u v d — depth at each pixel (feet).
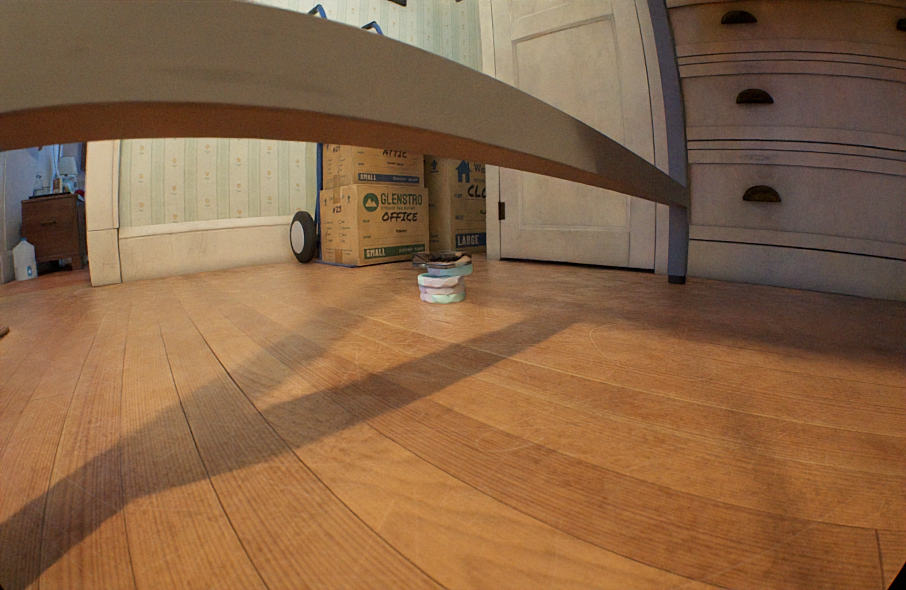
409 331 1.532
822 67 1.534
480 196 5.056
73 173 7.215
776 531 0.325
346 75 0.409
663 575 0.331
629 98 2.843
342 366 1.148
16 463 0.365
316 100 0.387
